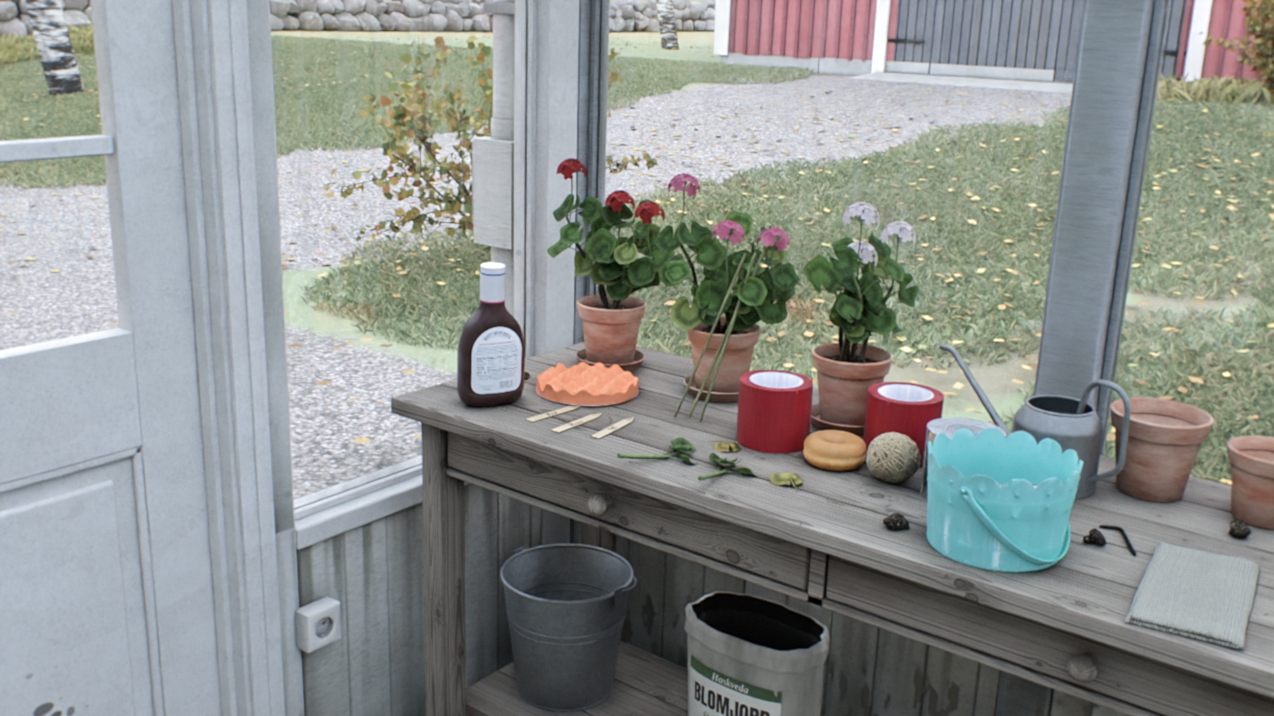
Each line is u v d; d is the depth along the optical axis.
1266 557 1.557
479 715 2.239
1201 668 1.319
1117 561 1.531
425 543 2.145
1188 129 9.040
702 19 34.474
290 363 5.087
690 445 1.881
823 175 8.251
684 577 2.525
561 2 2.342
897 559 1.524
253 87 1.842
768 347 5.347
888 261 1.865
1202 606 1.406
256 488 1.971
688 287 6.191
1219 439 4.258
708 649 2.045
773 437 1.860
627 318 2.217
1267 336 5.188
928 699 2.224
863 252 1.900
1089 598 1.430
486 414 2.003
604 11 2.427
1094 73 1.825
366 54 15.165
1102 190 1.851
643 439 1.910
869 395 1.843
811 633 2.089
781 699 1.988
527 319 2.498
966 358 5.209
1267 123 9.105
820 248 6.723
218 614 2.029
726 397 2.090
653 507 1.811
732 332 2.113
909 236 1.943
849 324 1.913
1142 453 1.704
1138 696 1.412
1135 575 1.493
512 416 1.997
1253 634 1.357
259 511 1.980
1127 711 1.425
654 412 2.040
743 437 1.889
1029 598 1.427
